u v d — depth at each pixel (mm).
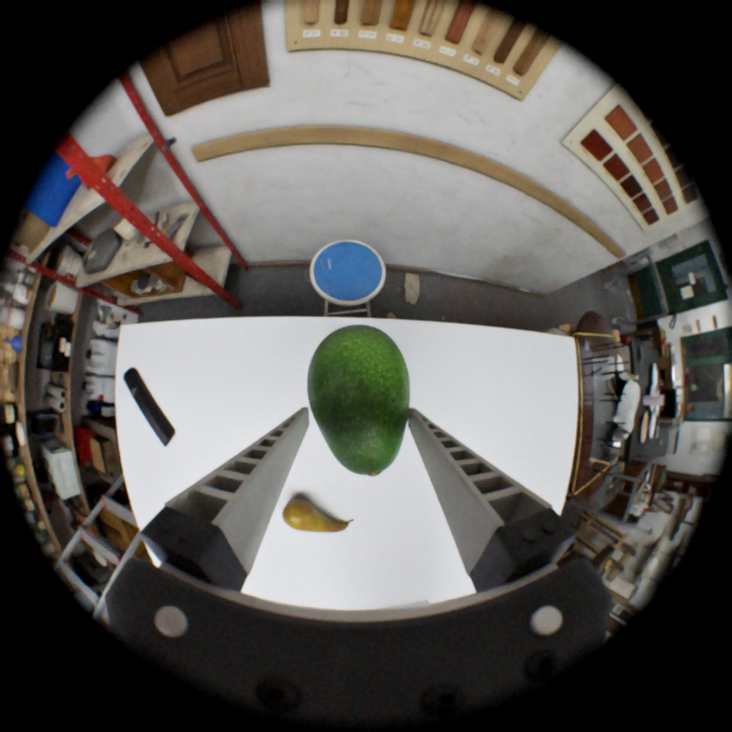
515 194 626
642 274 1728
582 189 438
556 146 323
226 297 1055
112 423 845
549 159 390
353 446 112
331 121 416
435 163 573
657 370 883
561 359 464
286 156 539
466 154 491
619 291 1960
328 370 117
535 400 437
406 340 412
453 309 1432
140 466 308
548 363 455
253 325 382
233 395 363
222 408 357
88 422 713
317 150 531
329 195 769
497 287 1510
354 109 374
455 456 79
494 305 1484
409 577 354
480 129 384
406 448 390
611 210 441
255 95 270
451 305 1433
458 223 904
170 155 348
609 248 667
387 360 120
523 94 195
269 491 67
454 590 357
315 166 605
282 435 92
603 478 592
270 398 371
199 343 364
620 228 500
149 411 310
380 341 125
